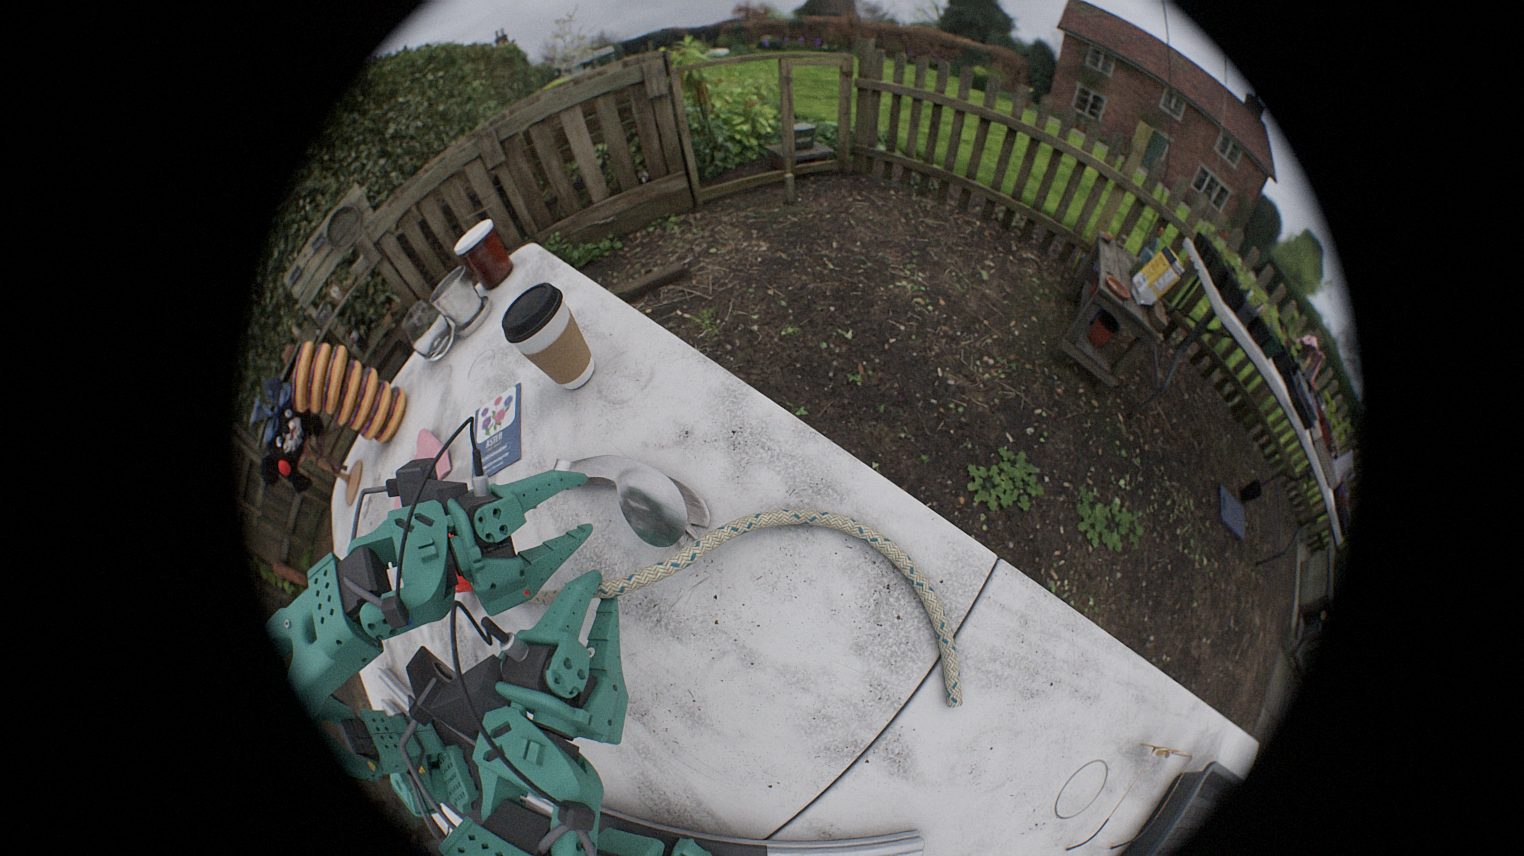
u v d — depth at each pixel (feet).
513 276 1.452
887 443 3.587
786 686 0.640
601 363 1.075
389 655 0.482
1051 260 5.382
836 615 0.717
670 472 0.888
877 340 4.246
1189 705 0.365
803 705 0.617
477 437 0.945
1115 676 0.535
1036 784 0.423
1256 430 3.331
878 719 0.592
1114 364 3.425
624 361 1.073
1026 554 2.951
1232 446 3.247
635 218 5.601
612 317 1.182
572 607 0.459
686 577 0.761
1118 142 2.639
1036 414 3.706
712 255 5.223
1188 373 4.093
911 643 0.676
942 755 0.526
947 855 0.345
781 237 5.408
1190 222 2.498
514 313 0.740
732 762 0.542
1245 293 1.344
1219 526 2.621
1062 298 4.801
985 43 29.230
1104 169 3.191
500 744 0.222
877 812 0.458
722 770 0.529
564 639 0.377
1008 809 0.398
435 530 0.359
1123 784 0.309
